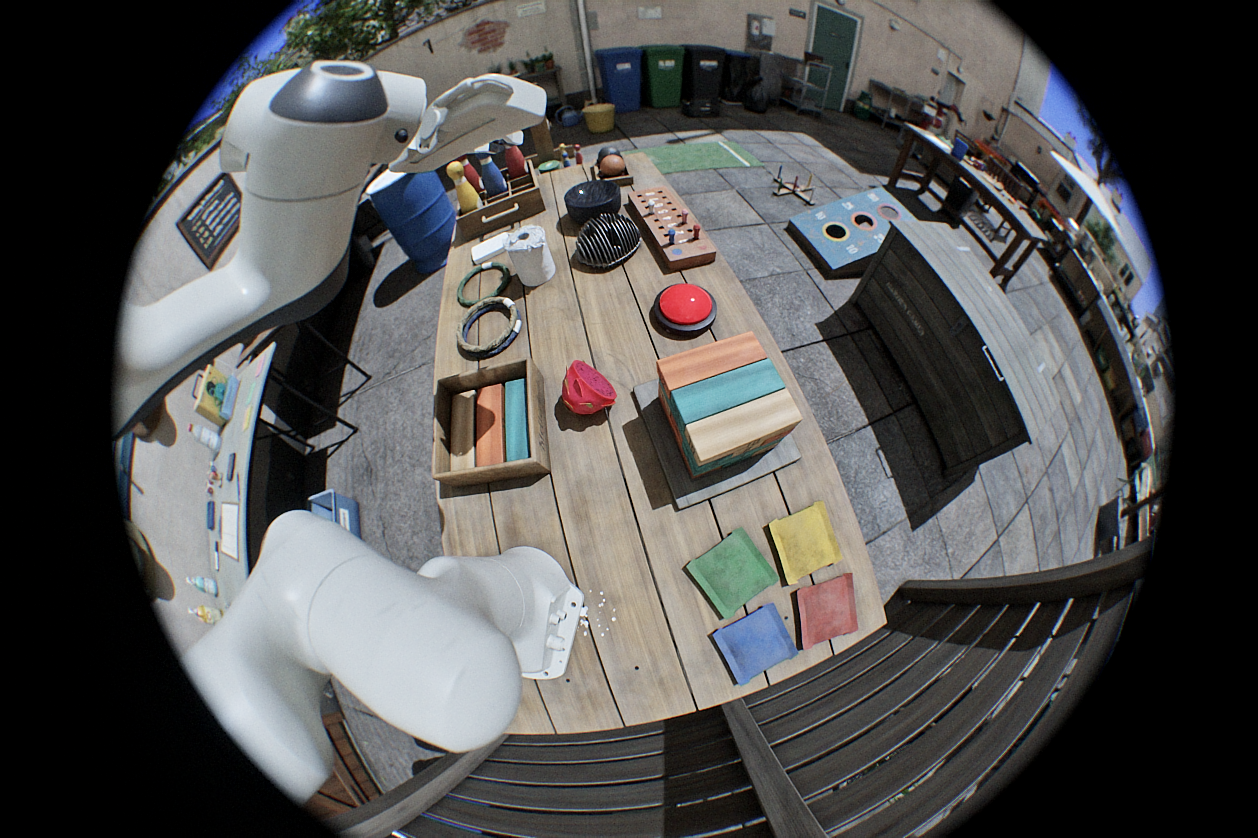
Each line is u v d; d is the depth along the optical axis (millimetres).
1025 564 808
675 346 614
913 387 1267
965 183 1694
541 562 432
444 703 92
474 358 633
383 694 83
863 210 1597
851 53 2374
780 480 499
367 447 1363
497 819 237
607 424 557
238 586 355
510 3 1473
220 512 463
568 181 919
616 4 1834
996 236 2085
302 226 95
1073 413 1100
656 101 2959
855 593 406
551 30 2017
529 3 1555
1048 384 671
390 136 147
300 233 96
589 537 480
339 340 1732
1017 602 354
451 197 2379
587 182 771
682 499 485
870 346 1448
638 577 451
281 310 116
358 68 62
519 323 647
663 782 423
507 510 502
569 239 772
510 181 846
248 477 575
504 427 536
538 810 310
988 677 230
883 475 1177
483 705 106
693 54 2362
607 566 460
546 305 678
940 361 1055
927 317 1066
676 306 594
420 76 1917
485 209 760
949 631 522
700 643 401
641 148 2451
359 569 137
